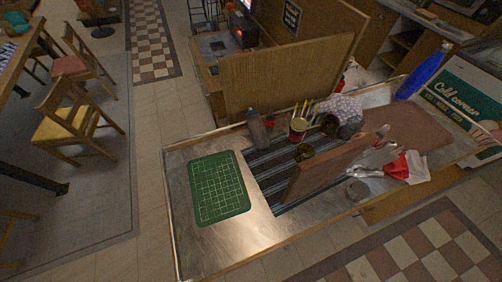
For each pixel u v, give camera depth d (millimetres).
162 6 4062
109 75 2442
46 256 1423
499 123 1537
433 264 1447
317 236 1543
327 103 797
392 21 2119
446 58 1780
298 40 1123
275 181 753
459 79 1683
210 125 2192
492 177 1879
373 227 1588
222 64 611
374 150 639
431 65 860
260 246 624
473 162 1773
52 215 1590
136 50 3063
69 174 1805
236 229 652
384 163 706
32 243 1470
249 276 1381
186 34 3392
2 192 1694
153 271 1388
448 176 1876
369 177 775
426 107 1017
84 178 1784
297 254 1467
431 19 1799
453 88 1741
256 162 800
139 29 3464
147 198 1694
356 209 701
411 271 1418
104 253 1446
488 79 1518
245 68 659
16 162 1866
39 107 1200
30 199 1663
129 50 3059
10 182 1748
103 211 1617
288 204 701
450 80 1744
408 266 1437
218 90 1213
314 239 1529
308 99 965
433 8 1862
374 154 653
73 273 1371
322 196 725
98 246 1468
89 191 1713
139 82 2607
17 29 1830
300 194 665
